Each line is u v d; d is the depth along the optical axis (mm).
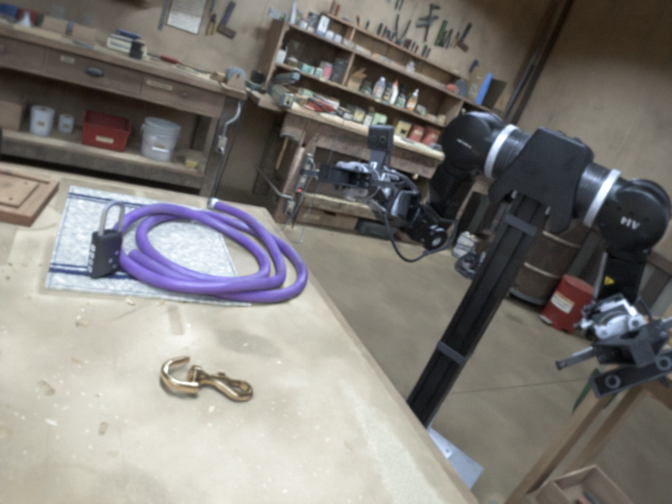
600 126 3774
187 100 2717
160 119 2985
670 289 3163
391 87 3642
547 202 722
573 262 3876
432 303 3122
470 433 1954
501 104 4255
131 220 677
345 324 685
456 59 4084
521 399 2372
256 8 3166
